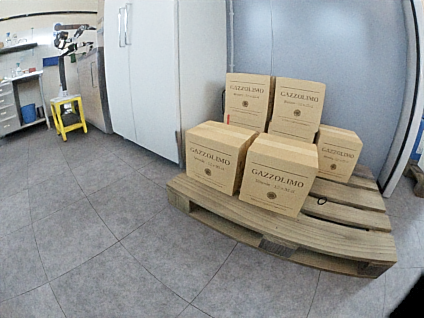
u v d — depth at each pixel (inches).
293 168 18.32
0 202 19.74
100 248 19.58
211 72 42.23
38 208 23.67
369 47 20.61
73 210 26.27
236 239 22.26
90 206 28.40
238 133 27.34
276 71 39.54
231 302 12.39
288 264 16.24
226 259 19.29
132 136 49.92
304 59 33.63
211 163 26.86
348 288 7.62
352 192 20.64
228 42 45.48
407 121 15.20
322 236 14.85
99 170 41.41
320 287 10.42
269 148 21.90
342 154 23.58
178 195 28.18
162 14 29.08
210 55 40.28
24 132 67.93
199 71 38.03
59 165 41.44
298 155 19.45
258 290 13.43
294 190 18.79
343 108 30.07
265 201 22.11
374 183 20.30
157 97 36.96
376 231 11.14
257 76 31.42
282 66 38.04
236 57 45.56
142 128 44.69
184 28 30.79
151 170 42.86
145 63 36.45
